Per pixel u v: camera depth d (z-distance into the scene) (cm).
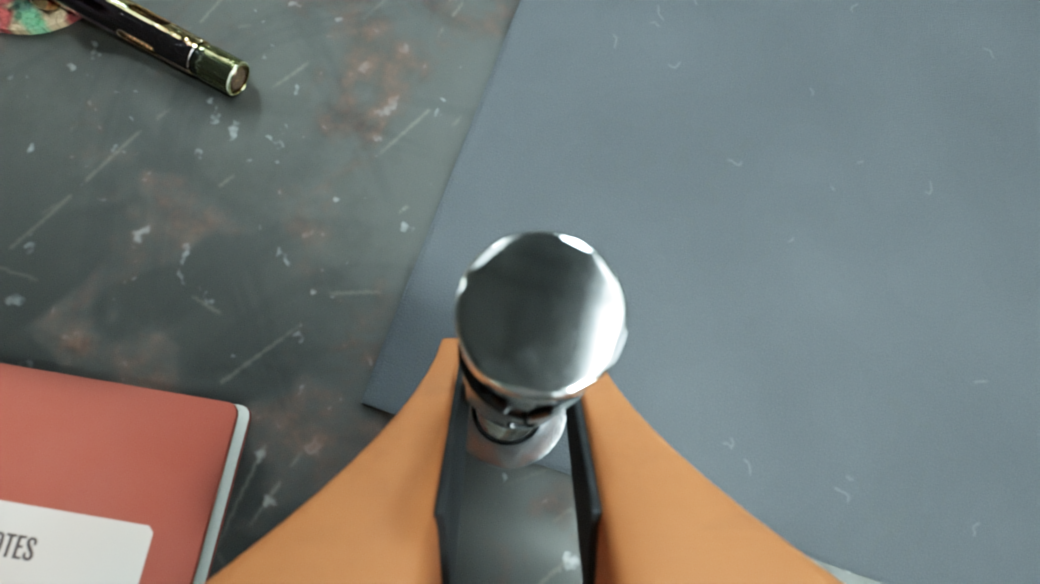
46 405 17.8
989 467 19.5
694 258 20.7
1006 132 22.4
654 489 8.1
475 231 20.5
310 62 22.1
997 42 23.3
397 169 21.3
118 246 20.2
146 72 21.7
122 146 21.0
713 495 8.0
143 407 17.9
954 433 19.7
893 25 23.2
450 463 8.8
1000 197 21.8
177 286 20.0
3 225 20.1
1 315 19.5
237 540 18.3
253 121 21.4
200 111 21.4
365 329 20.0
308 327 19.9
